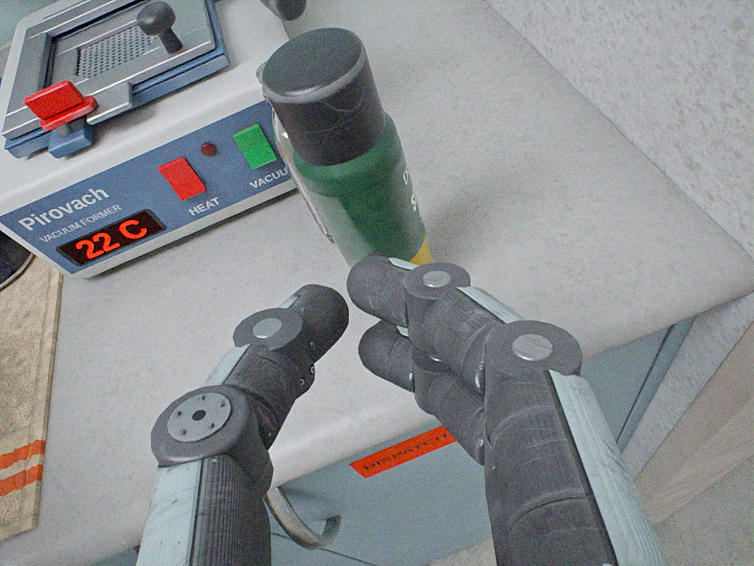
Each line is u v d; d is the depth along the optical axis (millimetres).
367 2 556
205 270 398
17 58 456
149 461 318
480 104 417
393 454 395
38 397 367
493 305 141
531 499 93
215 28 353
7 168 354
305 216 401
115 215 372
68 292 427
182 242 423
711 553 921
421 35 493
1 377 388
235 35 372
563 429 101
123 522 303
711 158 286
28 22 498
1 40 614
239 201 396
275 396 149
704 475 589
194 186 368
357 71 194
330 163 220
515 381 115
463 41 470
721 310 335
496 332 129
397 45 495
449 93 435
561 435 100
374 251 266
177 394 340
